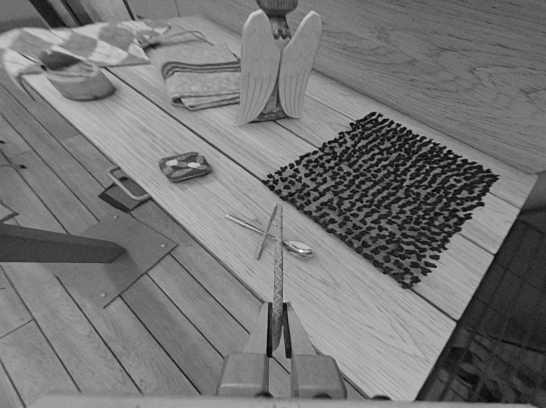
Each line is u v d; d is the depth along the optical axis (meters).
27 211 1.012
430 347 0.180
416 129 0.356
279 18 0.195
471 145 0.343
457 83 0.297
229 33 0.484
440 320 0.193
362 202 0.242
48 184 1.103
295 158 0.287
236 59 0.354
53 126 1.326
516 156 0.314
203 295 0.897
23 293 0.832
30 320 0.789
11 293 0.827
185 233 1.038
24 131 1.279
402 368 0.170
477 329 0.262
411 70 0.321
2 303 0.807
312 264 0.209
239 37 0.478
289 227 0.228
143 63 0.371
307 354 0.059
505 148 0.316
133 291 0.877
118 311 0.833
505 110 0.285
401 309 0.195
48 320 0.794
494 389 0.492
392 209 0.257
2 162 1.074
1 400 0.671
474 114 0.310
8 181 1.087
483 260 0.232
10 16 1.730
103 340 0.783
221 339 0.820
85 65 0.276
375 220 0.228
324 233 0.229
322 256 0.214
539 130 0.277
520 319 0.615
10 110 1.361
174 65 0.315
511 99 0.273
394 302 0.197
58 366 0.728
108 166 1.206
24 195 1.055
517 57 0.244
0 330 0.763
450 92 0.310
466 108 0.311
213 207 0.232
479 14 0.239
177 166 0.237
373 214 0.250
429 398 0.791
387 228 0.225
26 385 0.695
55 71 0.263
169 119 0.302
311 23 0.194
